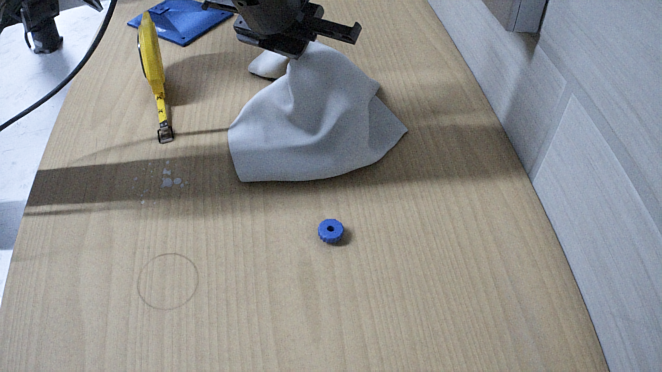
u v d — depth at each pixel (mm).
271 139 544
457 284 429
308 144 537
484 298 418
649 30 291
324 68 521
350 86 514
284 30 437
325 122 538
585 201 413
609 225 375
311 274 432
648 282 318
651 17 285
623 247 354
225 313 401
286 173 497
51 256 425
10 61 798
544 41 458
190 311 400
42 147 627
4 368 334
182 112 578
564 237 455
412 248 455
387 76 638
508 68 548
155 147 535
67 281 408
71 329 374
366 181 510
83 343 367
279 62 567
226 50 673
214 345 380
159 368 360
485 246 458
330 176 502
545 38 452
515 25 453
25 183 578
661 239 303
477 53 634
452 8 700
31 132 650
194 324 392
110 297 402
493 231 470
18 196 561
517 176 523
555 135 460
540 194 503
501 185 513
